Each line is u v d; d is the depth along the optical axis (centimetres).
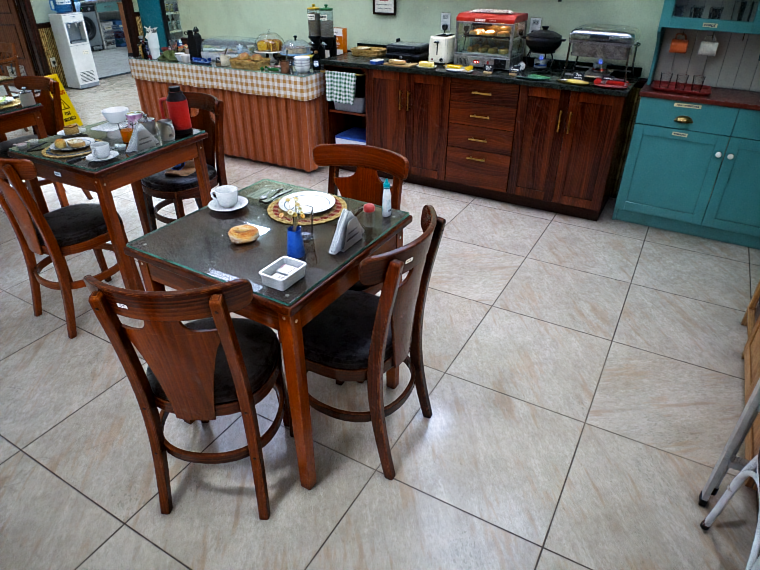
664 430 203.9
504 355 243.1
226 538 166.9
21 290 291.6
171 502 174.8
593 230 352.0
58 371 234.3
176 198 295.3
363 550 163.6
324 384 227.3
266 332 177.5
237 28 500.0
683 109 312.4
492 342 251.3
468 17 356.3
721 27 291.1
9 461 191.8
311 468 178.2
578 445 198.2
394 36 427.1
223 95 450.3
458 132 376.9
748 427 159.1
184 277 161.3
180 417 156.1
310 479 179.8
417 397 220.5
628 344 249.3
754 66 316.3
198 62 450.3
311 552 163.0
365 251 164.4
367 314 185.0
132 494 180.5
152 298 125.7
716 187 322.7
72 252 242.1
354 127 460.0
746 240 330.5
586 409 213.9
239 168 455.7
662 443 198.5
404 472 188.5
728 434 201.7
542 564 159.2
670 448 196.4
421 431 204.8
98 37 1042.3
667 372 232.4
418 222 362.8
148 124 261.6
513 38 349.8
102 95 705.5
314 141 433.8
